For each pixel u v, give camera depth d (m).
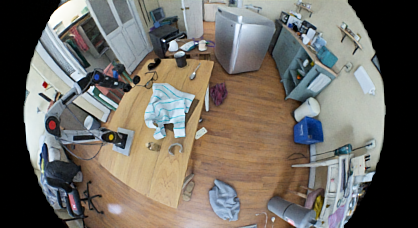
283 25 1.158
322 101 0.900
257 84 1.552
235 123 1.277
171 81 0.655
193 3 1.400
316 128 0.956
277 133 1.176
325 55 0.521
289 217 0.393
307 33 0.820
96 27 0.808
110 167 0.404
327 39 0.585
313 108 0.876
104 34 0.888
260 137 1.174
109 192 0.827
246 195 0.875
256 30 0.951
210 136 1.219
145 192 0.361
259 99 1.422
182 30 2.451
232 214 0.734
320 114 0.928
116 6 0.776
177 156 0.447
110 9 0.713
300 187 0.787
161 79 0.671
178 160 0.439
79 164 0.939
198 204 0.861
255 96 1.447
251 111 1.341
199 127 1.276
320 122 0.893
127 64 1.666
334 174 0.305
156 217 0.753
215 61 1.834
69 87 0.591
